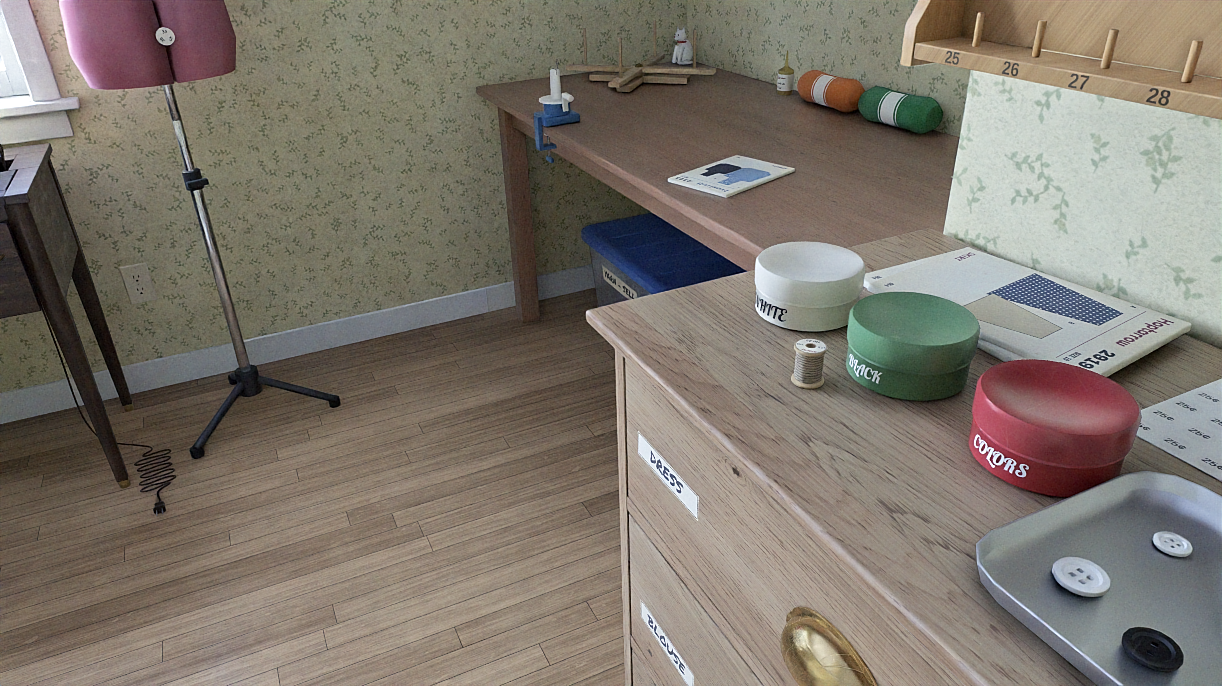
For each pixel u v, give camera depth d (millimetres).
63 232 2005
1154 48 531
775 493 533
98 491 2050
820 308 701
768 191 1537
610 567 1758
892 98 1867
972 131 853
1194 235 678
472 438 2193
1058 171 776
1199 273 682
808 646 545
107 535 1905
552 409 2303
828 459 557
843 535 492
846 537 490
